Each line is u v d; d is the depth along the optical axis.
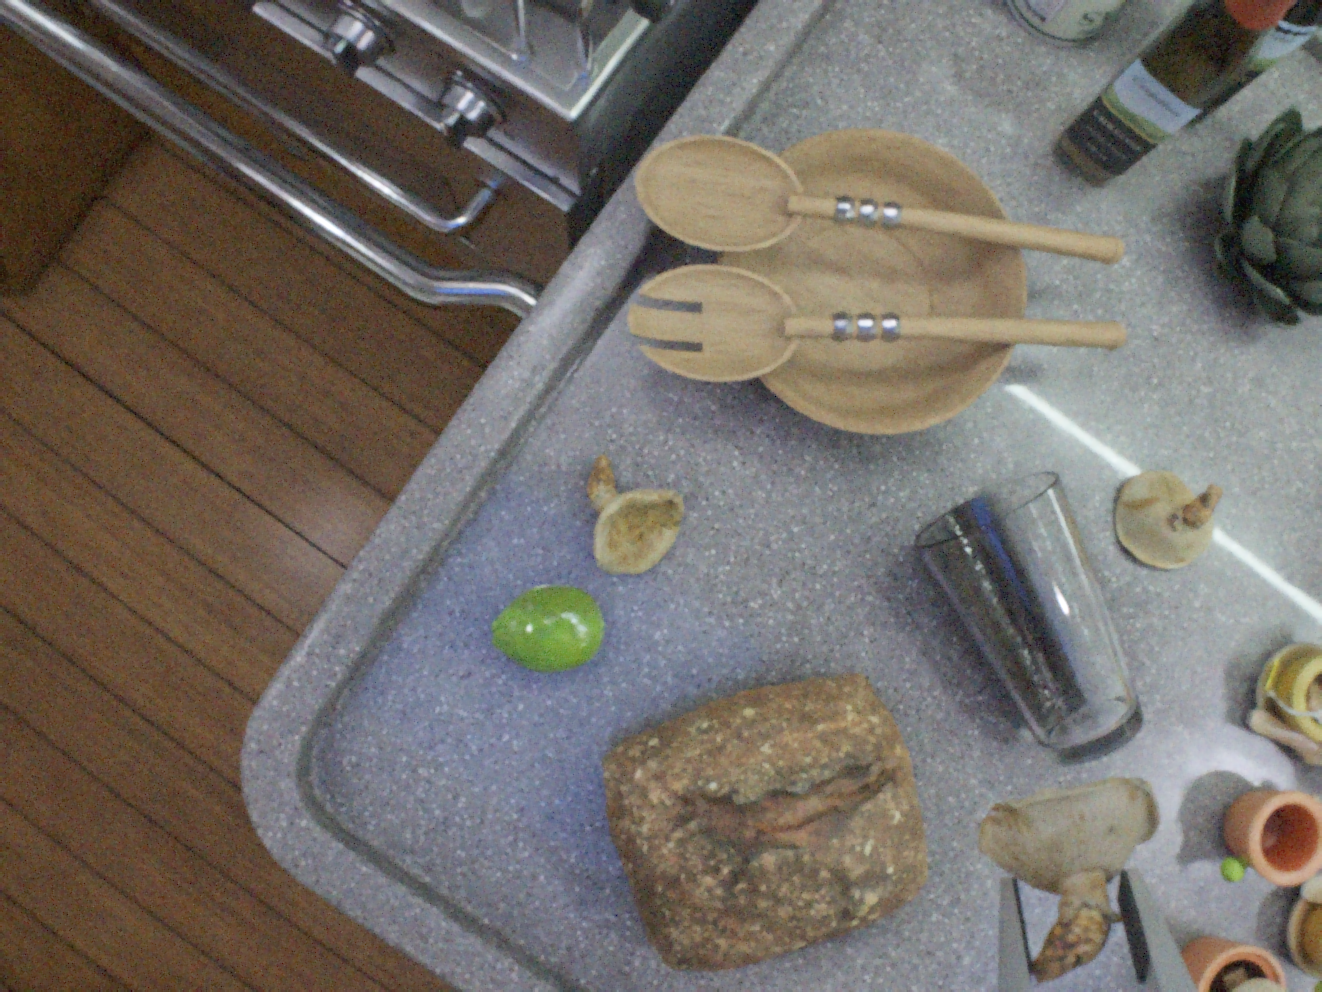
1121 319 0.645
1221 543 0.635
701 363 0.566
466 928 0.567
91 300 1.527
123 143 1.514
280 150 1.370
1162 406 0.641
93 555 1.492
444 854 0.594
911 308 0.633
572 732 0.605
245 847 1.465
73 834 1.452
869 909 0.541
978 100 0.654
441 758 0.599
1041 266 0.646
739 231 0.579
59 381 1.513
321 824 0.570
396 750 0.598
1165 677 0.626
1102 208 0.652
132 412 1.521
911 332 0.567
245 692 1.486
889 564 0.623
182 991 1.440
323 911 1.463
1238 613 0.632
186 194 1.550
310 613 1.502
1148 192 0.655
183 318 1.532
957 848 0.609
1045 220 0.649
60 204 1.465
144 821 1.460
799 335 0.568
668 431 0.624
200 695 1.482
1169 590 0.631
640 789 0.548
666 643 0.612
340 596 0.575
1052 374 0.639
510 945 0.584
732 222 0.580
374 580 0.577
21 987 1.425
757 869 0.514
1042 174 0.652
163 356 1.525
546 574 0.612
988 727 0.617
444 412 1.539
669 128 0.611
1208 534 0.624
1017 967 0.293
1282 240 0.579
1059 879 0.316
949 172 0.599
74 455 1.504
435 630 0.606
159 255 1.539
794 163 0.596
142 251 1.538
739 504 0.622
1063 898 0.313
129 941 1.442
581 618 0.569
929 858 0.608
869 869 0.531
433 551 0.595
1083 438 0.637
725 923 0.526
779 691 0.566
